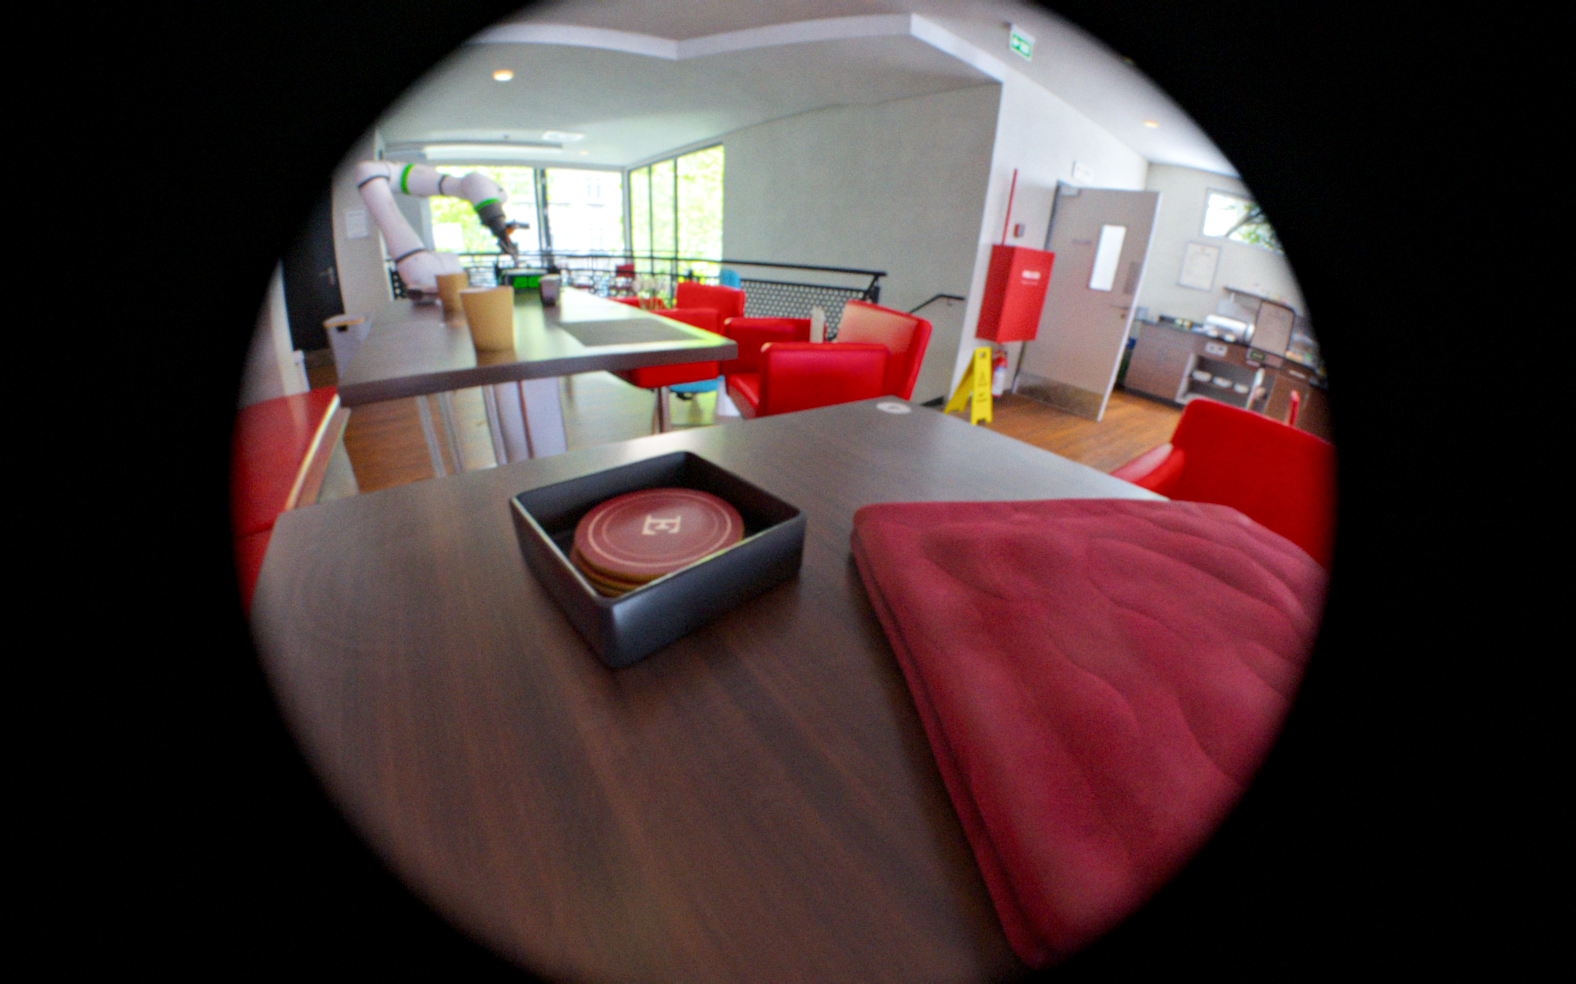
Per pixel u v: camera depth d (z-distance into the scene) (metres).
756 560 0.247
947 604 0.216
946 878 0.140
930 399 4.469
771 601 0.259
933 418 0.568
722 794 0.164
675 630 0.224
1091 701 0.163
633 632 0.205
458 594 0.246
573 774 0.165
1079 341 4.247
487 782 0.158
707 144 6.395
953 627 0.204
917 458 0.454
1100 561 0.241
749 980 0.112
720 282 2.683
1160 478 0.602
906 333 1.244
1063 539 0.257
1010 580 0.227
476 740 0.172
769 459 0.431
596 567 0.241
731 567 0.235
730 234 6.466
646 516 0.285
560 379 4.448
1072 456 3.417
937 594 0.222
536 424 1.035
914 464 0.440
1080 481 0.429
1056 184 3.981
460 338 0.876
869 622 0.249
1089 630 0.195
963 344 4.101
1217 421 0.688
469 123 4.697
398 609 0.231
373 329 0.978
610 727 0.185
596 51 2.985
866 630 0.244
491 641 0.219
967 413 4.194
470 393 3.961
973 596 0.220
